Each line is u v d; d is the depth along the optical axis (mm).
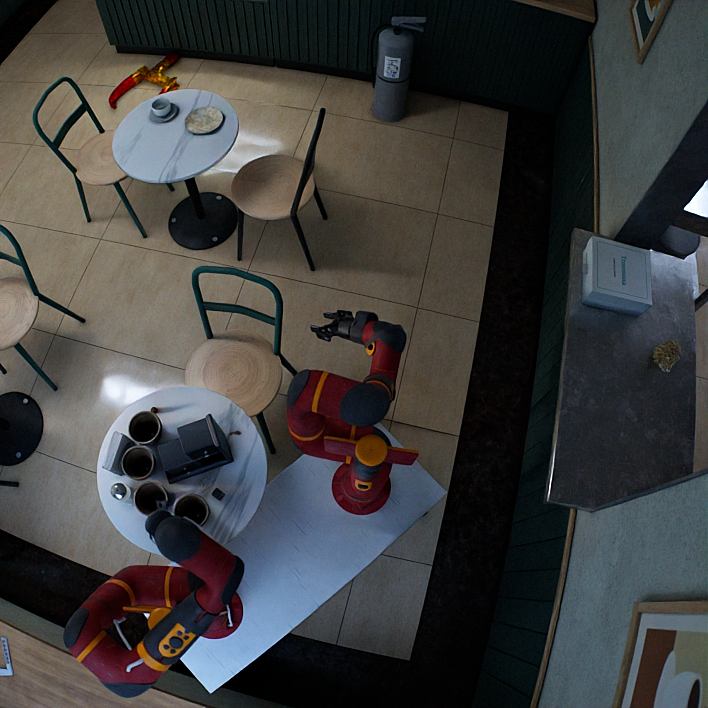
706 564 933
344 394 1317
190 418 1906
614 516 1440
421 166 3277
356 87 3545
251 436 1887
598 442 1664
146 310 2863
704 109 1318
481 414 2682
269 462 2570
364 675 2199
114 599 1312
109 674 1080
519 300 2933
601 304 1828
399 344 1698
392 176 3240
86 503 2459
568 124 2983
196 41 3476
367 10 3000
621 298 1758
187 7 3199
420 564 2400
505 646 1947
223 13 3209
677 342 1808
